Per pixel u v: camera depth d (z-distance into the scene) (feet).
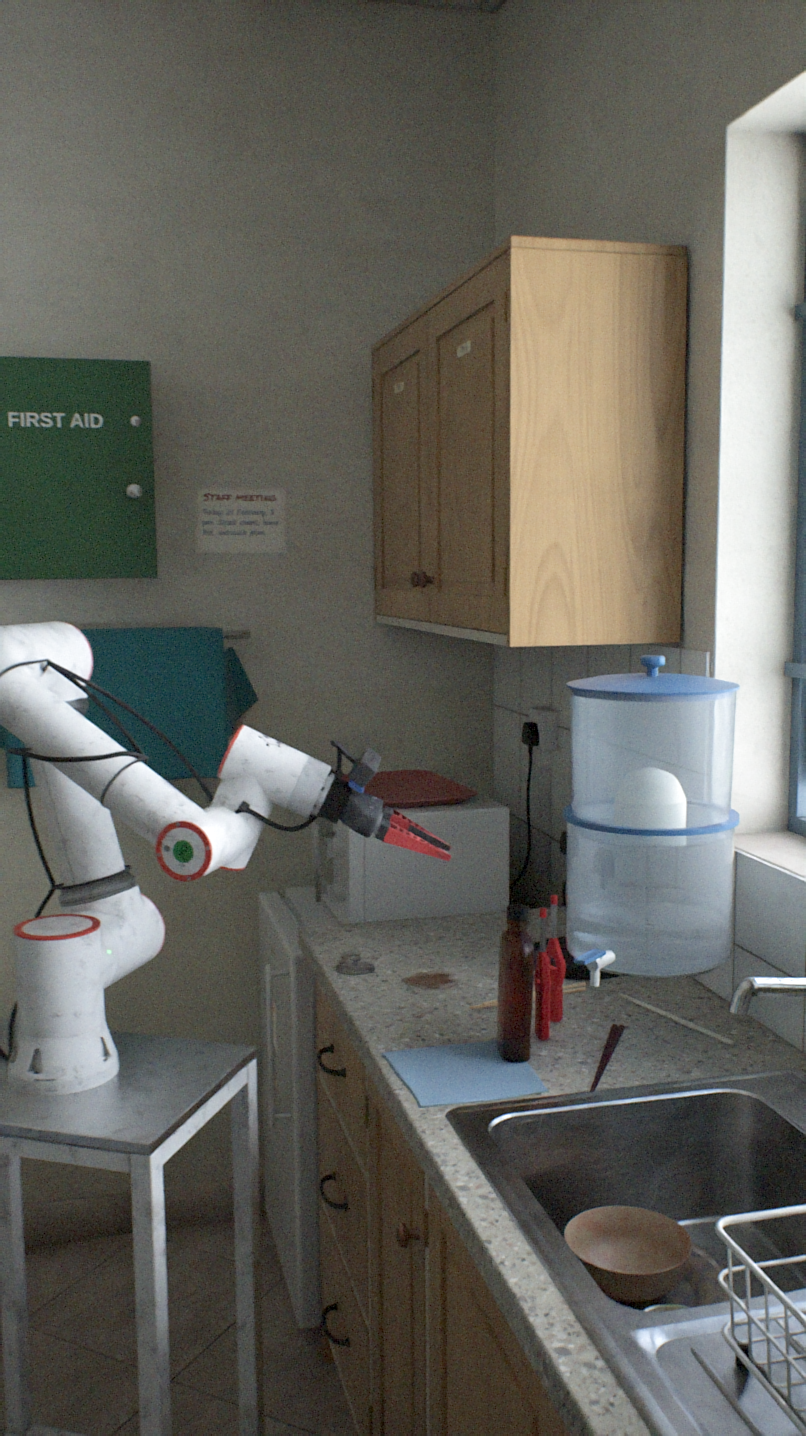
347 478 9.539
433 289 9.528
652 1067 5.614
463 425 7.232
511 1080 5.477
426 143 9.384
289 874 9.800
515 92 9.064
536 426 6.456
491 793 10.134
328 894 8.243
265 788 5.476
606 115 7.540
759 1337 3.538
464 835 8.234
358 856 8.075
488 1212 4.369
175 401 9.161
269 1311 8.750
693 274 6.553
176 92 8.909
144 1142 4.989
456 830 8.216
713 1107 5.356
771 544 6.503
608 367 6.513
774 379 6.396
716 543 6.434
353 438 9.514
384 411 9.110
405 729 9.891
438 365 7.719
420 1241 5.429
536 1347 3.670
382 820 5.443
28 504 8.527
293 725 9.665
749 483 6.431
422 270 9.490
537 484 6.494
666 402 6.615
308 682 9.654
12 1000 9.389
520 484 6.472
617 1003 6.437
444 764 10.005
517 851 9.600
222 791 5.533
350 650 9.705
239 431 9.299
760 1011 6.127
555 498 6.528
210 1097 5.504
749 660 6.552
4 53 8.606
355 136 9.250
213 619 9.418
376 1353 6.457
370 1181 6.434
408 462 8.493
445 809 8.248
